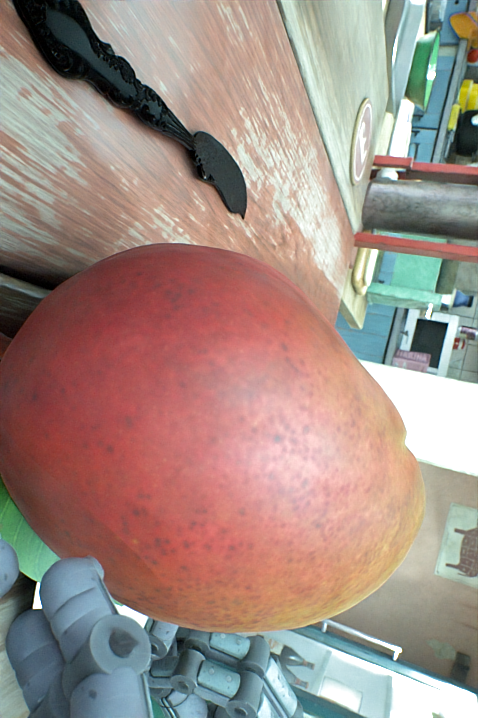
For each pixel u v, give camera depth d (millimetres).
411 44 972
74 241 174
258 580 115
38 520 119
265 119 305
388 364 2375
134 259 118
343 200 562
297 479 109
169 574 112
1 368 119
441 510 2810
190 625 131
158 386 100
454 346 2581
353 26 437
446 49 2418
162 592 116
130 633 82
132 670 77
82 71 155
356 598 140
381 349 2399
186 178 234
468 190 801
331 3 370
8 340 142
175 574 112
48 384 106
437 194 810
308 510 112
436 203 808
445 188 813
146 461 101
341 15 399
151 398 100
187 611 122
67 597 83
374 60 543
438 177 851
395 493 131
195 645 192
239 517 106
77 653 79
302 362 110
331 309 627
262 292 115
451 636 2750
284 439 106
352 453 117
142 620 275
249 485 105
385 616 2865
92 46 156
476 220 793
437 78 2403
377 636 2871
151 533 106
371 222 863
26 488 114
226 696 178
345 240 614
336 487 115
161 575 112
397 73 973
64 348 106
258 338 105
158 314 104
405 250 859
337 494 115
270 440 105
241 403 102
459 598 2750
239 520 107
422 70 1017
